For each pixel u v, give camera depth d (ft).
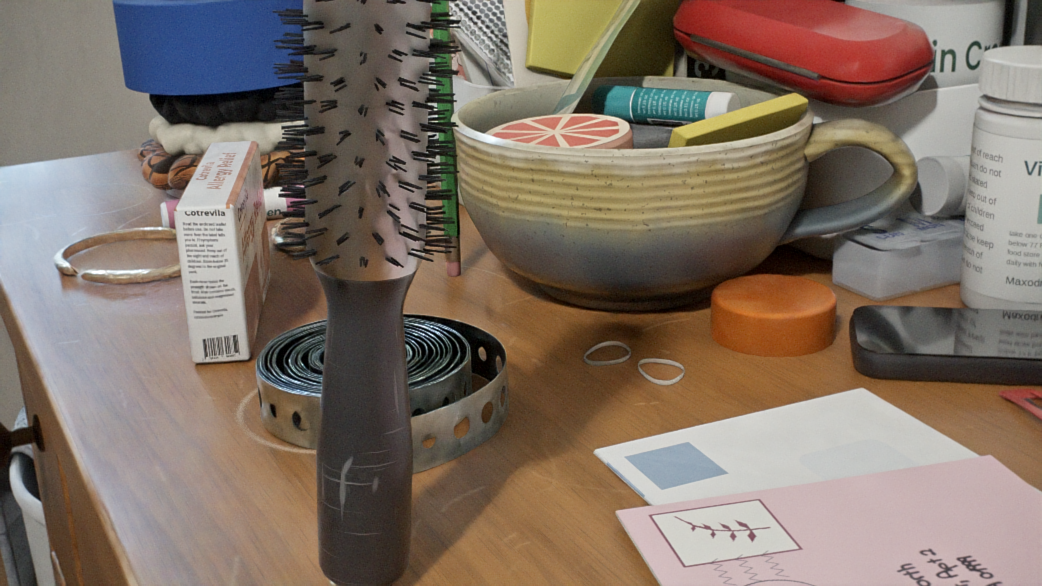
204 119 2.258
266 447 1.391
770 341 1.575
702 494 1.251
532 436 1.396
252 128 2.284
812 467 1.295
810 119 1.704
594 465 1.329
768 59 1.808
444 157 1.838
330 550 1.084
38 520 3.273
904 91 1.749
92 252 2.069
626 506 1.247
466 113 1.816
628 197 1.576
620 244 1.604
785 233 1.749
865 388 1.486
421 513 1.246
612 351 1.614
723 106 1.805
